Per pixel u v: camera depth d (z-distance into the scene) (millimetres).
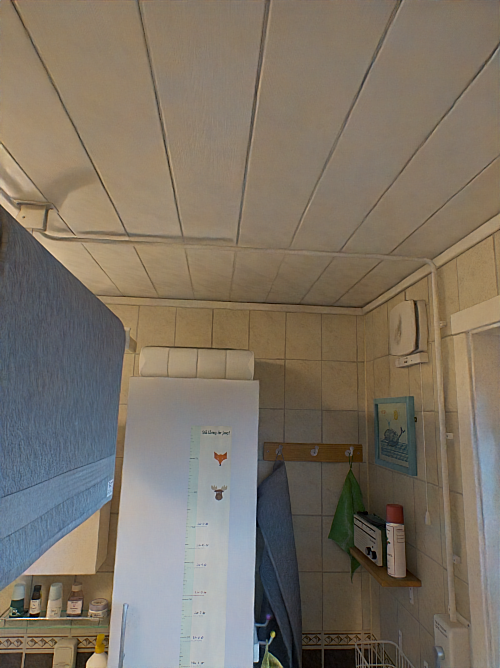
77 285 546
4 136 724
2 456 362
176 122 675
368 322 1760
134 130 698
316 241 1129
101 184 870
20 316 384
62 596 1532
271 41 523
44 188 893
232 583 1262
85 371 588
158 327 1734
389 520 1277
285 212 970
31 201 946
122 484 1288
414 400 1324
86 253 1265
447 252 1142
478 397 1010
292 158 763
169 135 708
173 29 510
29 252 393
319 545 1632
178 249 1213
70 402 530
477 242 1022
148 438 1317
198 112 651
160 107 648
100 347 658
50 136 720
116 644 1210
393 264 1284
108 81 595
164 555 1262
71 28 514
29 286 397
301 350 1763
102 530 1489
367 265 1299
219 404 1353
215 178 836
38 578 1537
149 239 1147
